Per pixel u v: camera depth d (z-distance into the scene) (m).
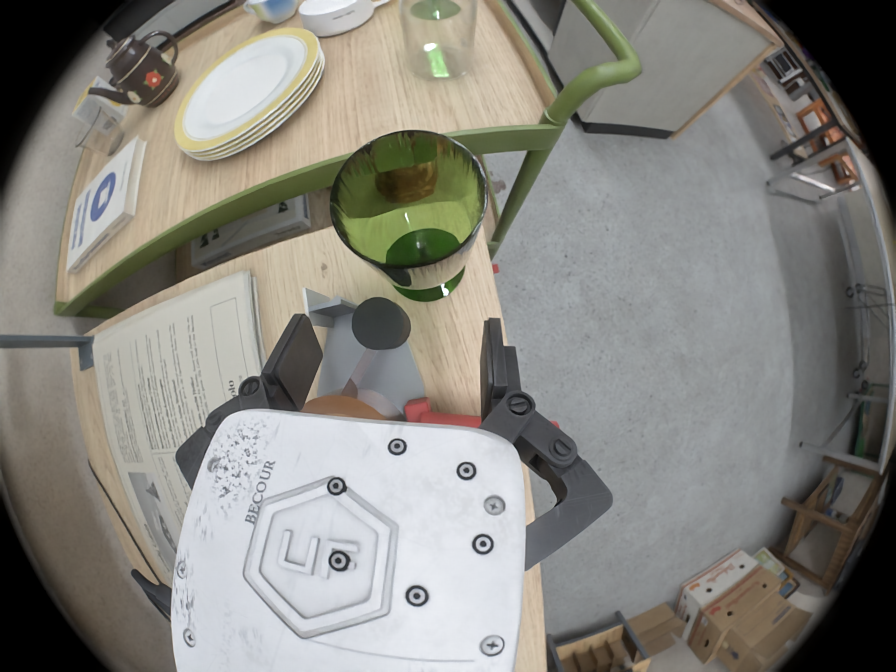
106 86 0.185
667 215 1.129
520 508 0.070
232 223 0.580
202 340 0.266
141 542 0.285
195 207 0.262
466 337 0.279
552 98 0.238
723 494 1.126
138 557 0.285
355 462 0.075
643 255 1.131
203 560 0.052
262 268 0.281
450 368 0.280
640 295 1.132
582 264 1.134
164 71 0.214
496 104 0.259
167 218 0.263
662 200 1.129
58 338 0.211
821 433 1.113
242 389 0.111
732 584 0.882
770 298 1.122
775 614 0.494
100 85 0.168
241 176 0.261
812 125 1.096
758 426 1.124
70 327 0.300
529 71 0.255
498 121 0.259
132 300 0.487
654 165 1.129
